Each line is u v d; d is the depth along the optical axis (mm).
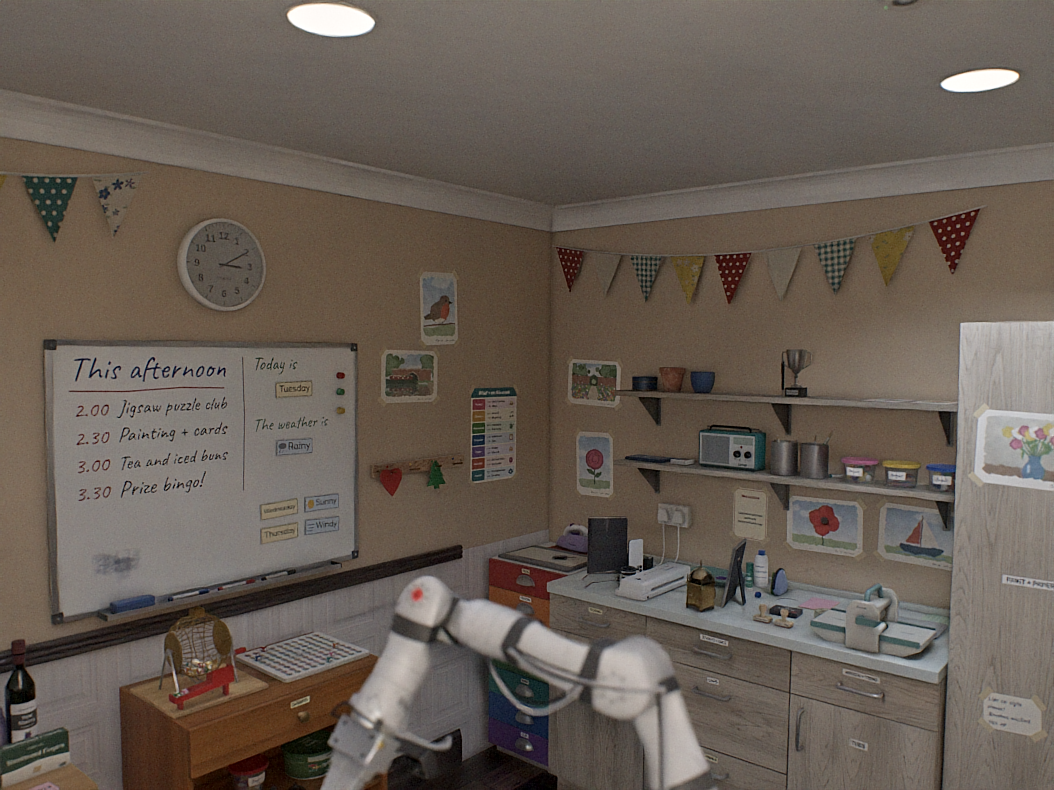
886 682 2540
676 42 1823
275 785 2728
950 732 2475
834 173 3080
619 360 3832
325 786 1125
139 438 2560
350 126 2533
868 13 1648
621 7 1639
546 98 2242
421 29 1760
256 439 2870
